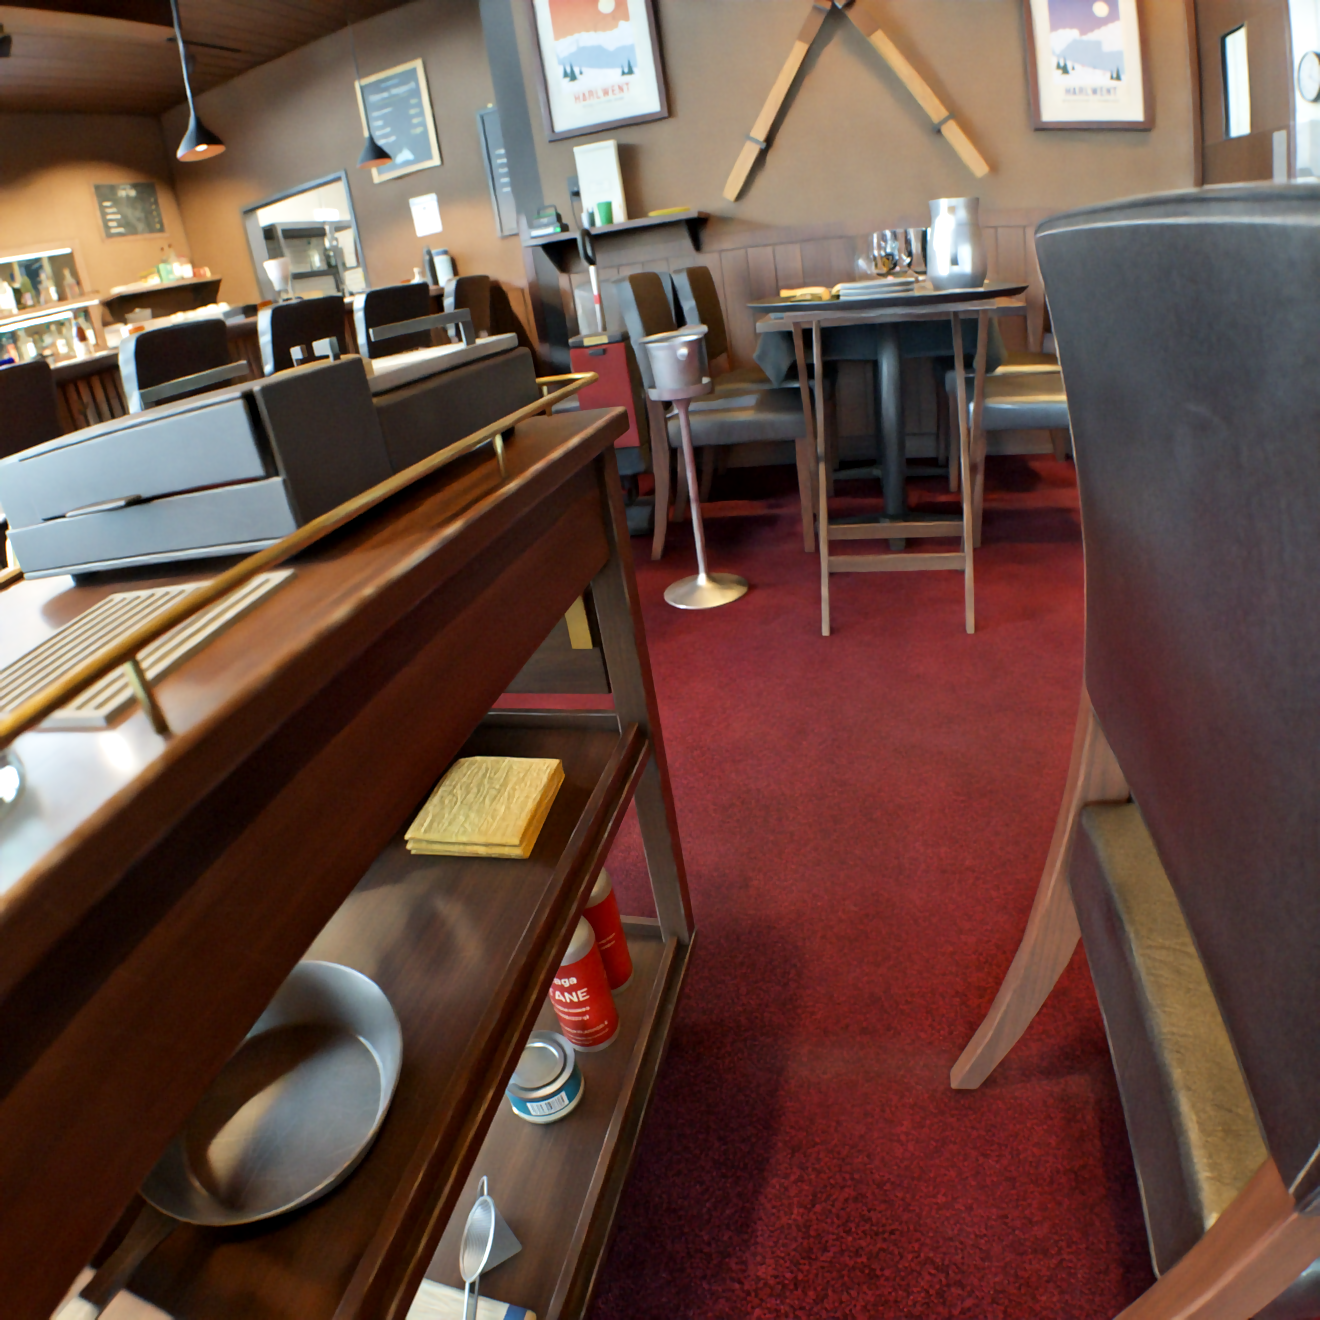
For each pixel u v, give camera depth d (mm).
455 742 447
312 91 4479
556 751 812
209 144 2723
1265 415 209
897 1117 843
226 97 4589
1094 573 507
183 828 256
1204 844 340
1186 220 221
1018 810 1284
